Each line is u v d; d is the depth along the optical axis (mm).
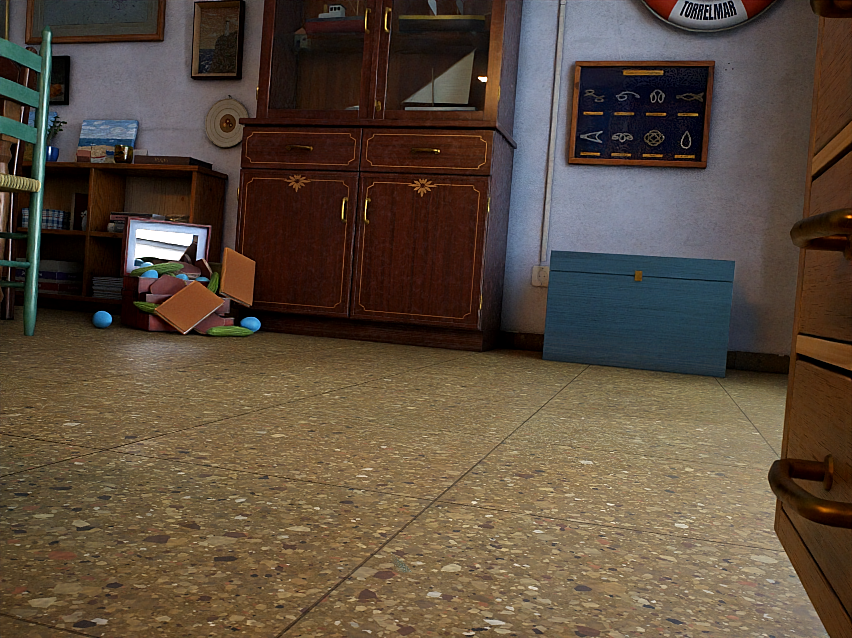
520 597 569
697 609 569
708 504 881
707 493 934
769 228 2963
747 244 2986
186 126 3644
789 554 471
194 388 1473
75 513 682
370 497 809
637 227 3096
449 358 2546
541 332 3206
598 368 2586
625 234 3109
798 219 2935
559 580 609
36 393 1281
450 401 1557
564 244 3176
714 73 3008
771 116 2955
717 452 1210
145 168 3401
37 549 589
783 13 2937
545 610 548
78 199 3632
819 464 388
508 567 630
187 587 541
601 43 3123
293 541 654
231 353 2180
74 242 3797
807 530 427
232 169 3581
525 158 3214
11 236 2273
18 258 3624
